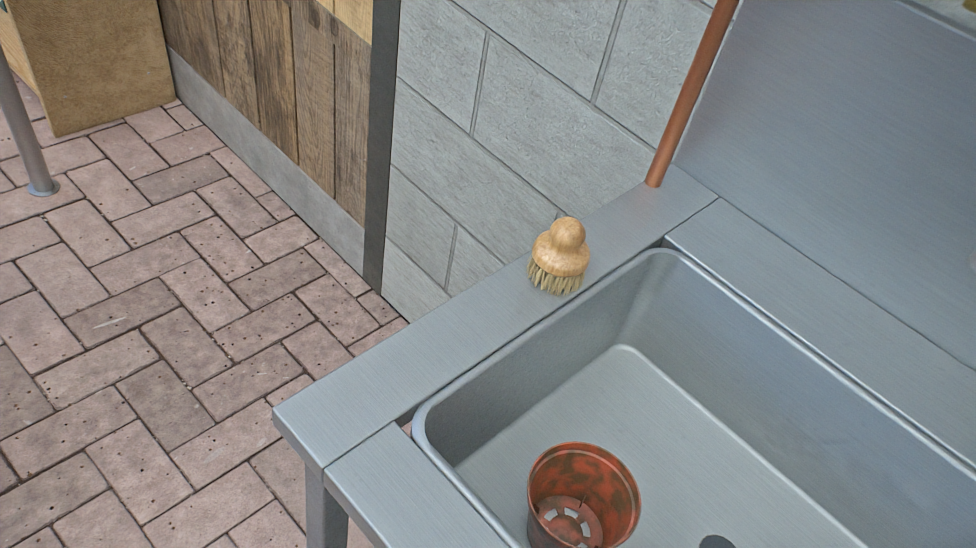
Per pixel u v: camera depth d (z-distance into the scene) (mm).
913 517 898
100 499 1546
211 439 1652
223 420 1687
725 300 944
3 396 1654
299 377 1778
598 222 981
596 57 1123
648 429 1023
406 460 732
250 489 1597
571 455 892
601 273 925
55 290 1832
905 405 866
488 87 1317
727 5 853
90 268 1889
